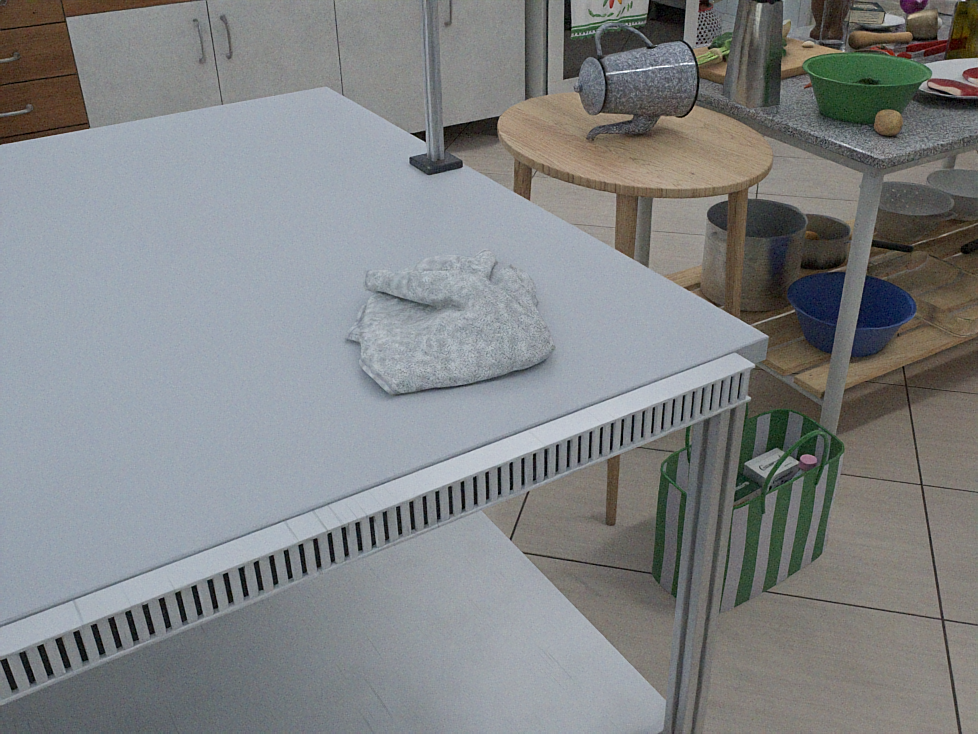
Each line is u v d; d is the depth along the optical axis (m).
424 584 1.674
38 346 1.082
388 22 3.729
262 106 1.811
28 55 3.172
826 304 2.420
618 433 0.964
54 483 0.876
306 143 1.633
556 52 4.042
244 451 0.912
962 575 2.000
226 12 3.420
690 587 1.266
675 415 0.999
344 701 1.470
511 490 0.926
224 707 1.464
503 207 1.388
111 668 1.531
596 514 2.181
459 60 3.944
